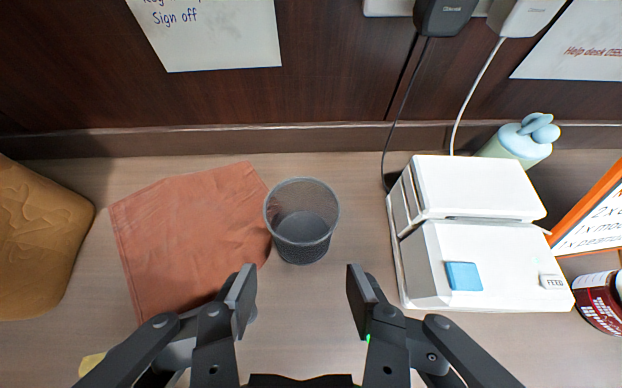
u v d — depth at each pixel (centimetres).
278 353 23.7
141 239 30.5
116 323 25.4
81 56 24.5
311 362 23.3
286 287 27.1
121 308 26.2
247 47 23.9
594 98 29.8
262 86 28.4
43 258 25.0
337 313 25.6
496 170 22.3
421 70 26.6
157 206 33.2
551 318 24.7
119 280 27.9
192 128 33.1
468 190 21.2
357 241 29.9
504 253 18.8
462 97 30.0
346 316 25.4
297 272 28.0
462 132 33.8
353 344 24.0
